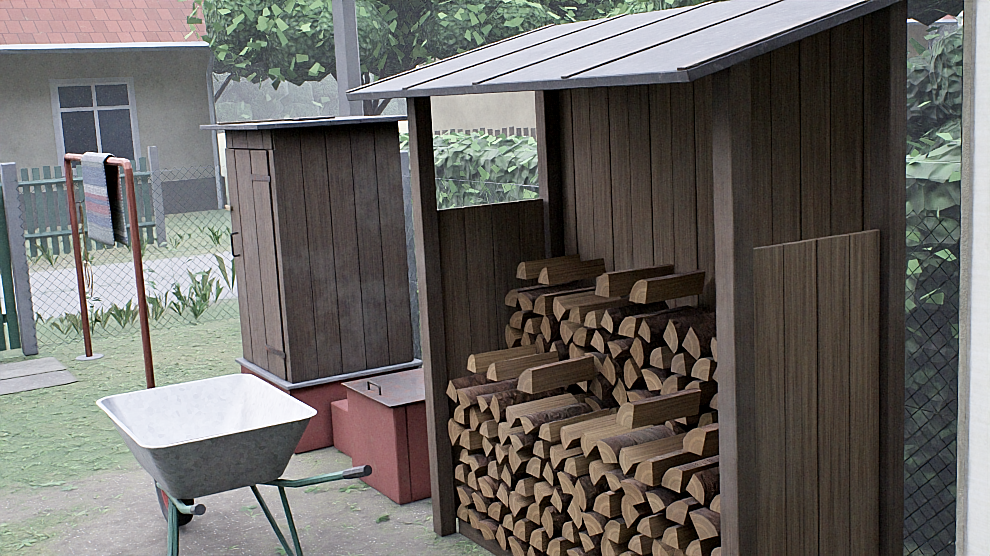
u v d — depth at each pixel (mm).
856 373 3145
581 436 3621
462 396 4249
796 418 3040
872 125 3115
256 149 6094
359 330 5739
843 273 3069
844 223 3335
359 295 5717
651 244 4130
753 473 2941
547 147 4521
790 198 3508
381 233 5742
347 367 5728
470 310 4451
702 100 3799
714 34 3024
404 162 6769
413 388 5026
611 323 3866
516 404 4081
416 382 5129
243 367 6168
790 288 2973
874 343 3170
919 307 3594
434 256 4308
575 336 4078
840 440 3139
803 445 3066
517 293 4390
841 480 3160
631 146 4158
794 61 3422
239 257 6010
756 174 3625
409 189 6807
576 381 3913
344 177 5602
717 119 2803
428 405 4418
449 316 4402
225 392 4598
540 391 3820
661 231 4074
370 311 5762
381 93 3949
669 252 4051
